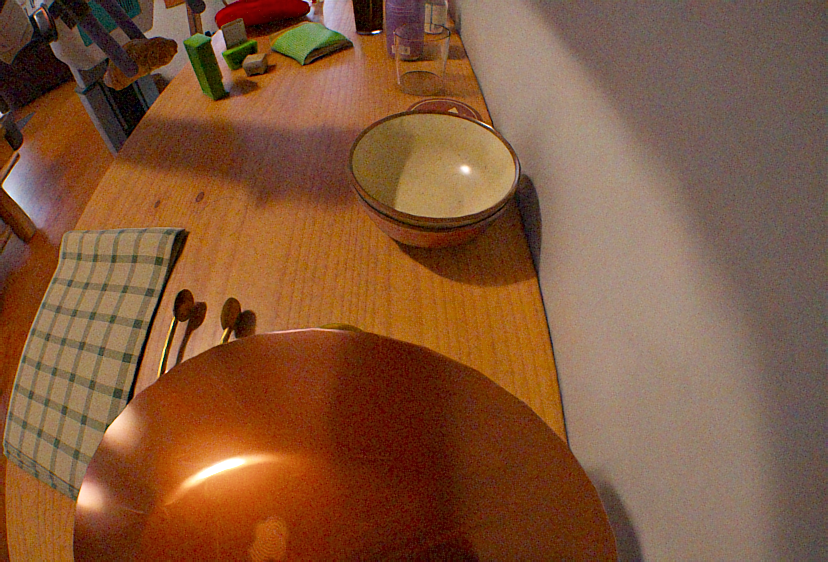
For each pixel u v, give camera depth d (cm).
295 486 8.1
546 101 28.5
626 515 16.5
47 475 20.8
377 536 7.5
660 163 15.0
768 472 7.5
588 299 23.9
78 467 21.9
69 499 20.7
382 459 8.6
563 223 27.7
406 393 10.0
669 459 13.9
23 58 40.8
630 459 17.3
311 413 9.4
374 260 34.2
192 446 8.7
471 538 7.5
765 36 6.3
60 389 25.7
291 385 10.0
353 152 30.9
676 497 12.7
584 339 24.5
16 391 24.6
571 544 7.7
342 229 36.1
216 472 8.1
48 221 164.3
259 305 31.7
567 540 7.8
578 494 8.6
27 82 265.7
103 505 7.6
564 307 28.0
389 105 47.8
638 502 15.7
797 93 5.9
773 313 8.6
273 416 9.3
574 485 8.8
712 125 10.9
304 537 7.4
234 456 8.4
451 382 10.5
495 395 10.3
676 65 12.1
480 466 8.8
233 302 29.2
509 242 35.4
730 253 10.9
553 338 30.2
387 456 8.7
